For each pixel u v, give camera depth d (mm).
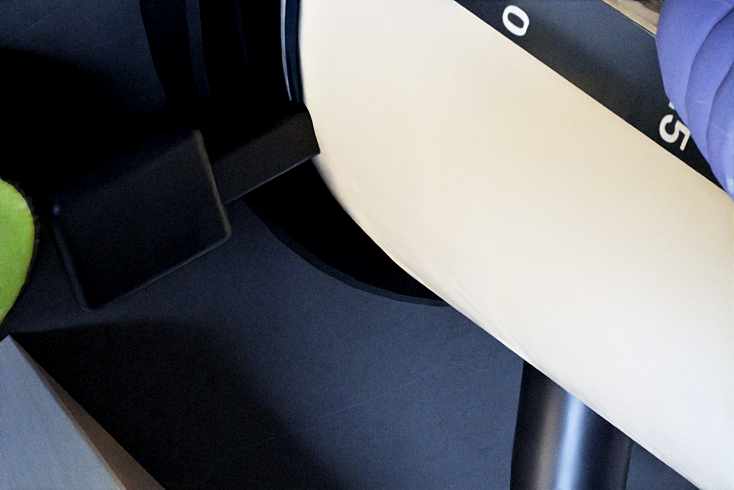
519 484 415
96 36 382
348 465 478
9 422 393
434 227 344
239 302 434
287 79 366
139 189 351
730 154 109
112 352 423
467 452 498
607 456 409
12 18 370
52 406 391
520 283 329
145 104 395
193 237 363
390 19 332
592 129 301
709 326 291
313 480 475
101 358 423
